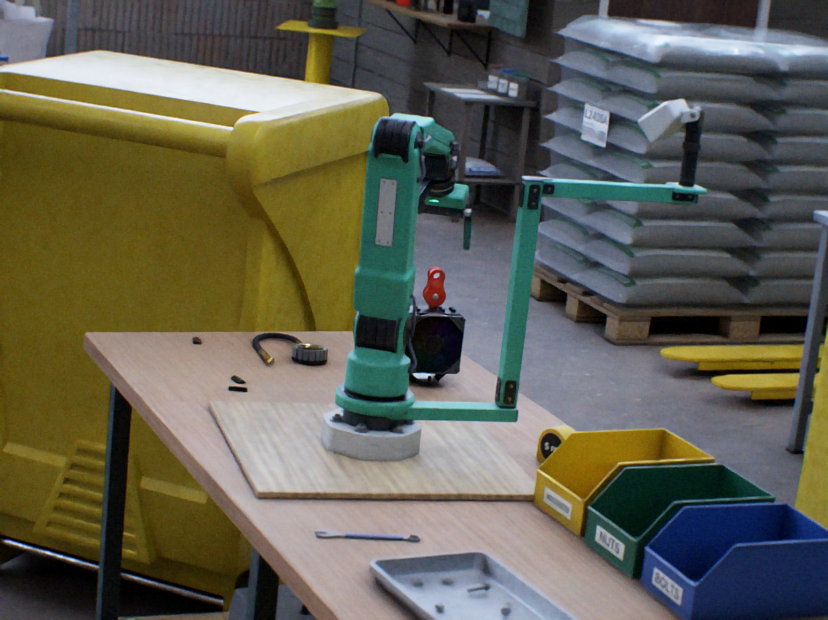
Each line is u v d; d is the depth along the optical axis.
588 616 2.845
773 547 2.865
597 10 9.956
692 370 7.626
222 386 3.792
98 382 4.611
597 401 7.058
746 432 6.868
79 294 4.583
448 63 11.037
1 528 4.827
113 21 12.468
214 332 4.175
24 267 4.630
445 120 11.074
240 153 4.168
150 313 4.516
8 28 7.659
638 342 7.922
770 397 7.193
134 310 4.531
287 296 4.508
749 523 3.032
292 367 3.974
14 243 4.628
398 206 3.317
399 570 2.917
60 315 4.616
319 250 4.578
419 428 3.463
